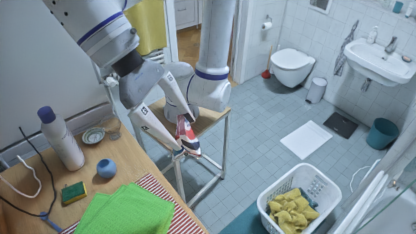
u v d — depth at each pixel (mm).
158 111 1329
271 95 2796
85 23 352
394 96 2176
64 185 828
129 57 416
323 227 1714
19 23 679
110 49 382
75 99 985
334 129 2432
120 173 892
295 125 2463
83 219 655
